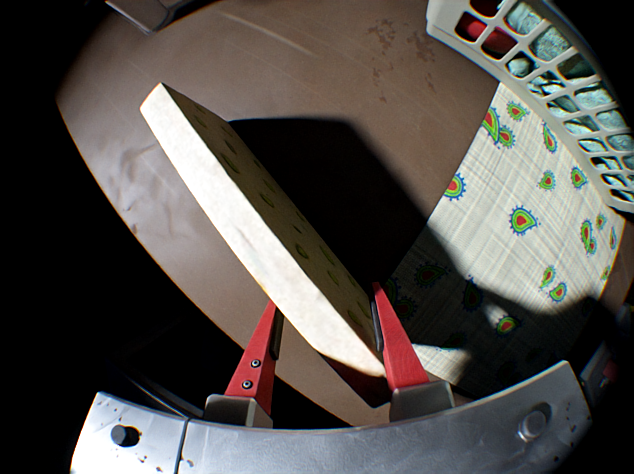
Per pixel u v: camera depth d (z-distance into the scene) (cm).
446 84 14.2
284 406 79.0
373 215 15.9
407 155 15.2
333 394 17.7
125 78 17.3
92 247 123.1
